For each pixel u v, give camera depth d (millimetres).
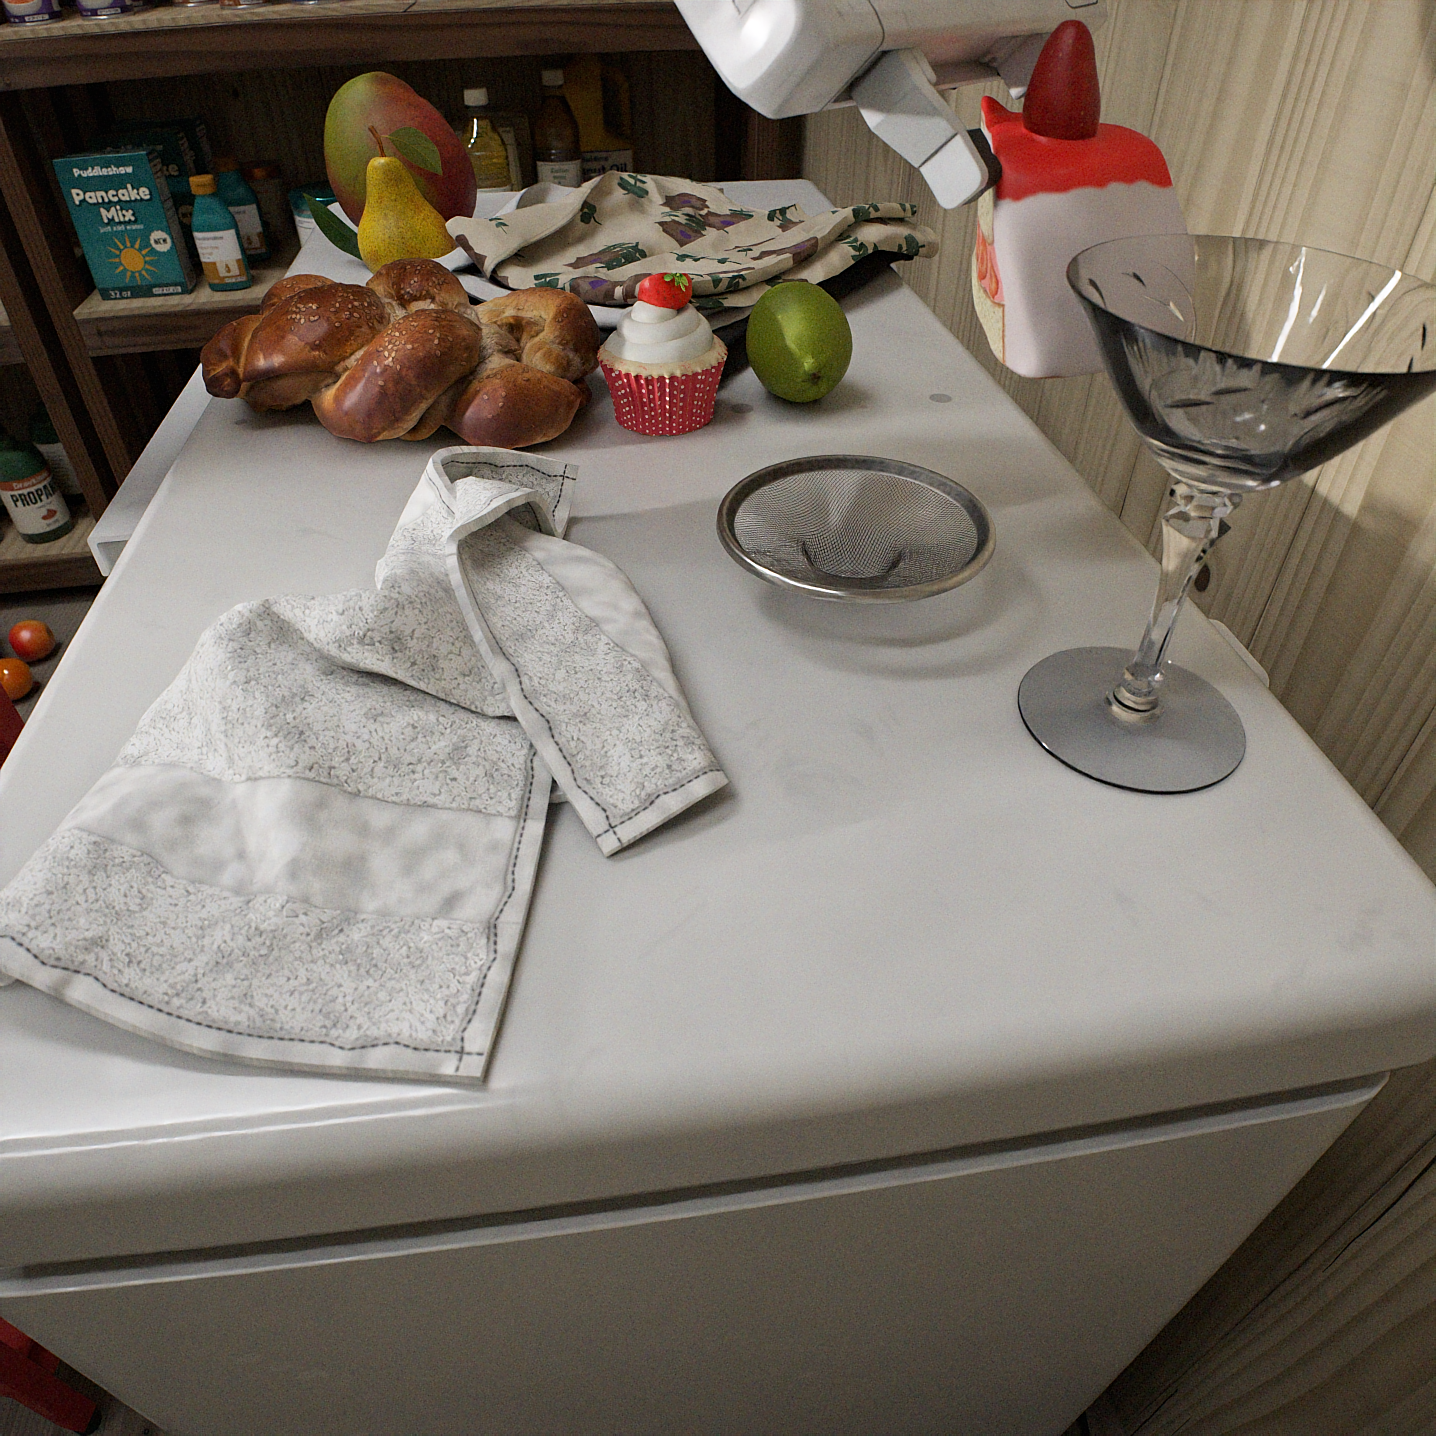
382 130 707
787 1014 270
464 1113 250
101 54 1348
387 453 523
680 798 317
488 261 645
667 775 321
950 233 1038
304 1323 309
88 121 1689
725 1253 315
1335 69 494
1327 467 539
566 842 317
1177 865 308
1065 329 330
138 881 285
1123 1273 393
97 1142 242
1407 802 505
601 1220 291
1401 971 278
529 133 1790
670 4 1417
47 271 1521
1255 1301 670
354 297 509
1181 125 630
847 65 288
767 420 550
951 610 412
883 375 597
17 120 1424
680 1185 278
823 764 343
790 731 356
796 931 290
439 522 428
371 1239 286
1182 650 391
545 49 1432
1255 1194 356
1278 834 317
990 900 298
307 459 519
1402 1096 522
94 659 390
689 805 320
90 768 343
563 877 306
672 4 1417
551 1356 359
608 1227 290
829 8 269
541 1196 270
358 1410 374
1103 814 325
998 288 333
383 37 1392
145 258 1569
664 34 1441
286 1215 258
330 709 319
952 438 533
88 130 1697
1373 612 516
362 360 490
